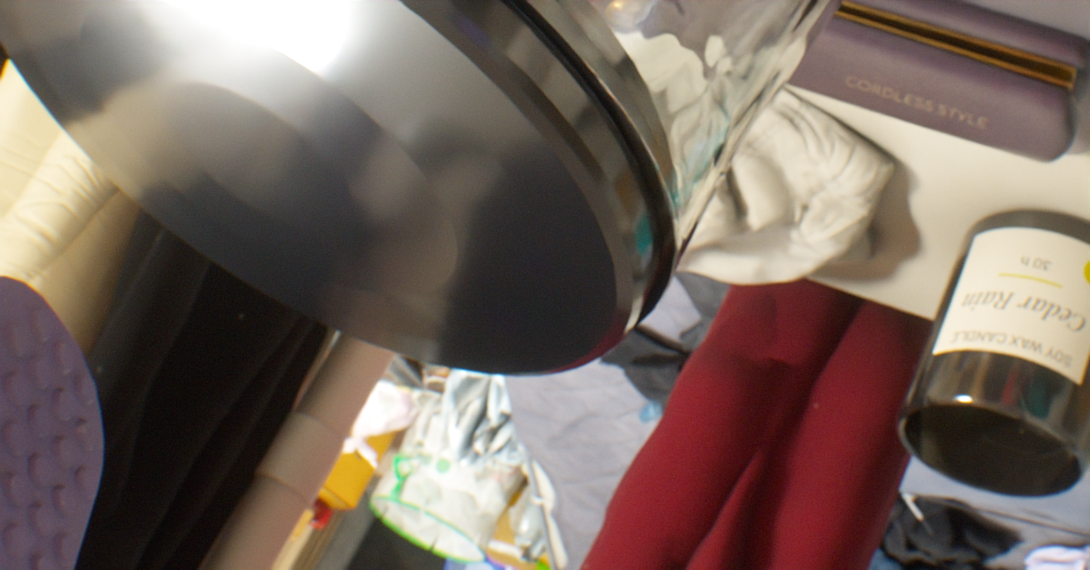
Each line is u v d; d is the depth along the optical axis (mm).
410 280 236
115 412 549
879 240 616
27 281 567
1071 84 470
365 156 210
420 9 181
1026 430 566
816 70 484
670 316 1812
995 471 557
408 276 235
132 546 583
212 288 675
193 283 597
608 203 198
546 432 2257
